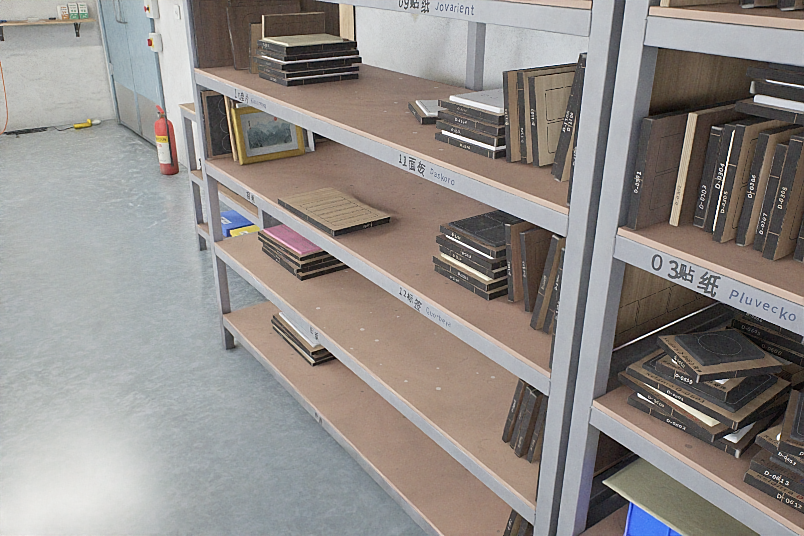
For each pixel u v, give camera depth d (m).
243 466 2.311
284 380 2.493
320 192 2.211
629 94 1.046
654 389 1.221
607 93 1.092
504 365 1.447
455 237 1.673
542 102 1.390
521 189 1.293
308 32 2.396
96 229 4.181
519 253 1.576
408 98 2.035
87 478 2.252
